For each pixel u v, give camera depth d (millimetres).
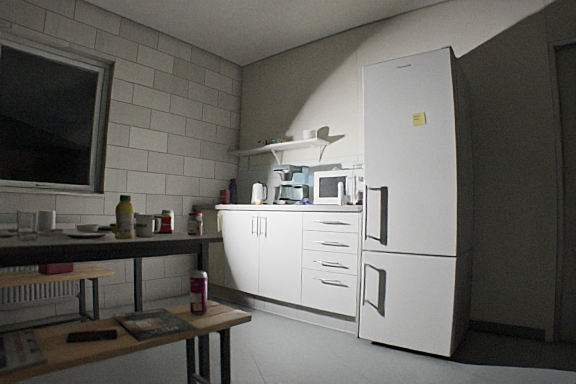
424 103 1878
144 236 1318
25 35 2130
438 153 1821
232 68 3762
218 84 3601
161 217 1543
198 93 3388
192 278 1238
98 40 2528
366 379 1588
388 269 1984
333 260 2325
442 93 1810
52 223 1468
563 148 1951
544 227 1966
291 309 2620
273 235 2683
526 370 1557
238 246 2935
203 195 3449
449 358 1782
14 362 706
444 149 1800
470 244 2115
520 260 2051
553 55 1941
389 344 2049
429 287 1819
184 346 1953
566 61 1940
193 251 1455
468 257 2056
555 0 1934
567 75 1937
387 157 2019
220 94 3626
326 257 2362
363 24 2876
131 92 2795
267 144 3401
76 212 2428
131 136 2810
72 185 2498
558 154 1923
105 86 2692
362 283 2023
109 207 2651
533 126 2025
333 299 2309
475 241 2253
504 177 2143
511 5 2103
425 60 1874
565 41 1897
